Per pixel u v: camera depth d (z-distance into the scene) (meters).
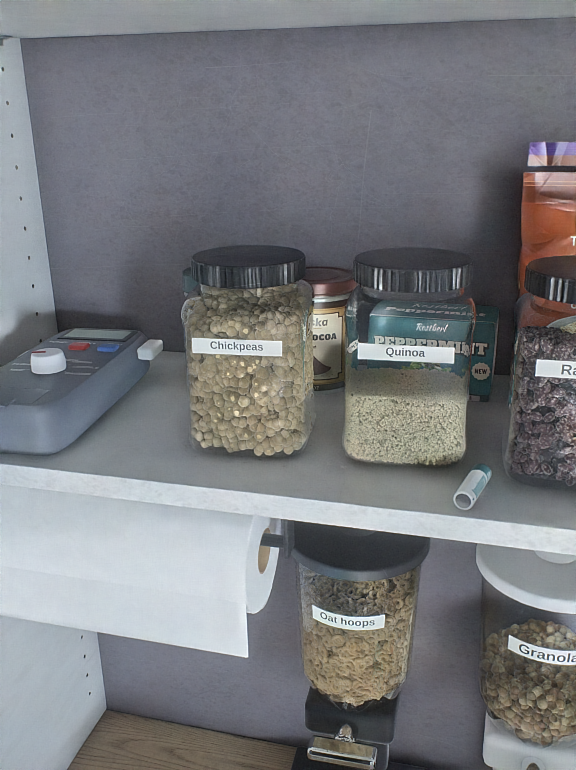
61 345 0.749
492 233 0.740
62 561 0.688
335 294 0.704
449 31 0.688
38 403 0.606
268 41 0.730
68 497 0.695
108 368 0.693
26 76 0.804
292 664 0.992
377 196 0.755
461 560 0.874
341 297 0.711
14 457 0.620
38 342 0.868
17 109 0.797
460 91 0.703
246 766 1.008
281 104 0.748
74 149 0.819
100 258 0.857
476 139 0.714
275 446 0.604
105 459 0.614
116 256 0.851
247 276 0.561
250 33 0.732
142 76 0.773
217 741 1.048
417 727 0.975
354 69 0.720
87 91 0.793
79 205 0.841
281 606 0.963
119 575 0.677
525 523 0.513
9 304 0.810
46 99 0.808
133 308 0.868
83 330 0.791
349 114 0.735
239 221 0.800
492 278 0.755
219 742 1.047
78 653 1.014
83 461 0.611
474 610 0.893
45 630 0.930
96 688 1.072
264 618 0.977
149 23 0.658
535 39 0.673
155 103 0.779
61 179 0.835
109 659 1.073
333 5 0.550
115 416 0.697
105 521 0.677
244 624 0.665
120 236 0.841
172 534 0.660
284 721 1.030
